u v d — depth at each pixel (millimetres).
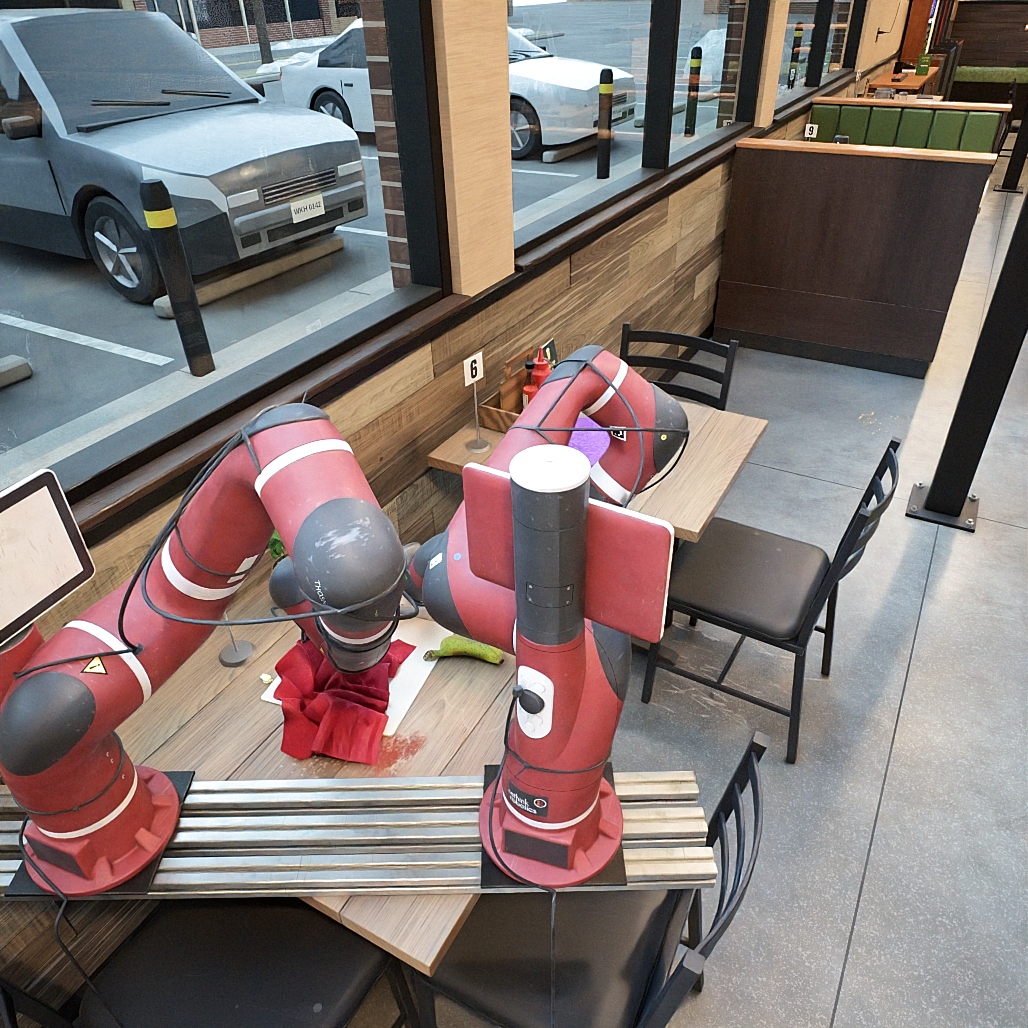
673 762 2154
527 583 835
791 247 4078
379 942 1054
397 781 1199
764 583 2066
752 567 2122
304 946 1320
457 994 1267
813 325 4227
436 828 1131
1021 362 4226
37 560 913
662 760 2161
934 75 8022
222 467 811
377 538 736
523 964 1287
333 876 1074
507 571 925
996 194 7290
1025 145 7143
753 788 1171
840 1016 1619
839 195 3840
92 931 1603
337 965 1294
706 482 1947
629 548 804
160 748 1314
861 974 1685
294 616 725
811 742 2196
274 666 1465
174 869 1094
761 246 4152
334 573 717
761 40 4120
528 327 2577
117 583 1436
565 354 2892
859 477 3322
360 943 1323
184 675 1452
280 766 1277
